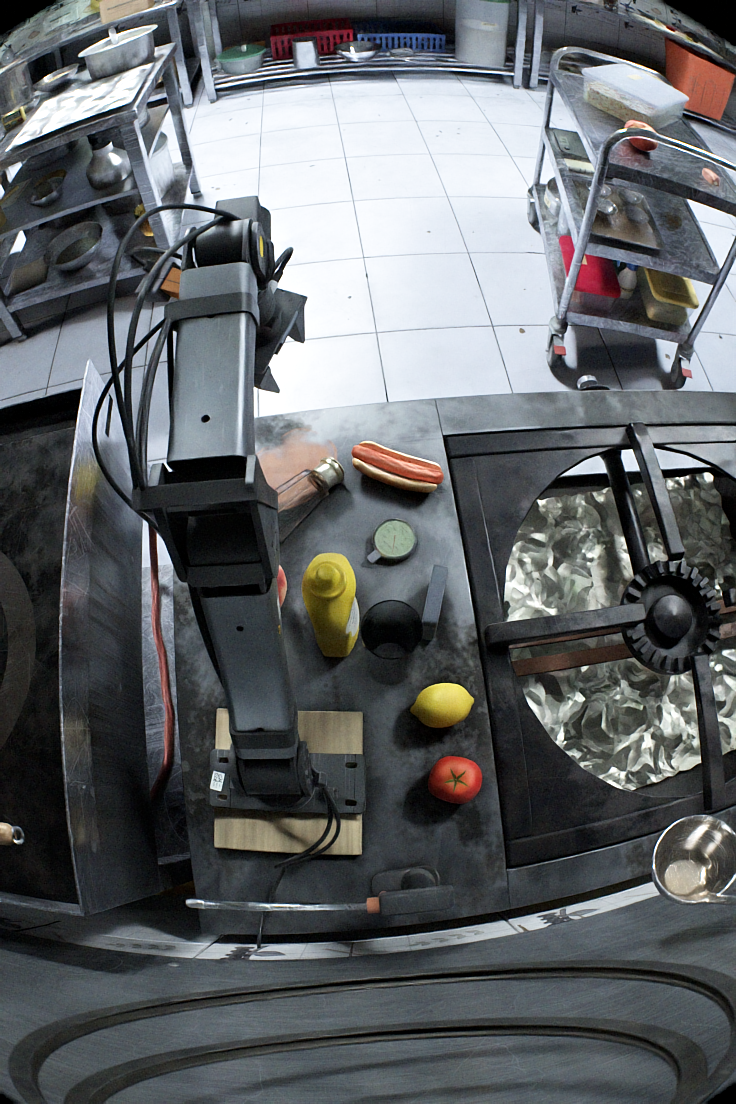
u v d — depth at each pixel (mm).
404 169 2061
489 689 807
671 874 408
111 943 666
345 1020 394
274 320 622
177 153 2197
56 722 606
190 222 1985
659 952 404
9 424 776
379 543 870
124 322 1817
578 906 706
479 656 825
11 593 658
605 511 1056
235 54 2143
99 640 689
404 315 1775
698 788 889
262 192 2030
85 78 1262
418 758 782
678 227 1344
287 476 921
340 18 2281
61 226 1784
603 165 1042
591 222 1217
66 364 1772
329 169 2072
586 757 917
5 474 714
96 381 734
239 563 500
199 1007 240
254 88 2436
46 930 679
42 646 636
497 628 807
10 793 578
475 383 1683
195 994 247
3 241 1844
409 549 866
